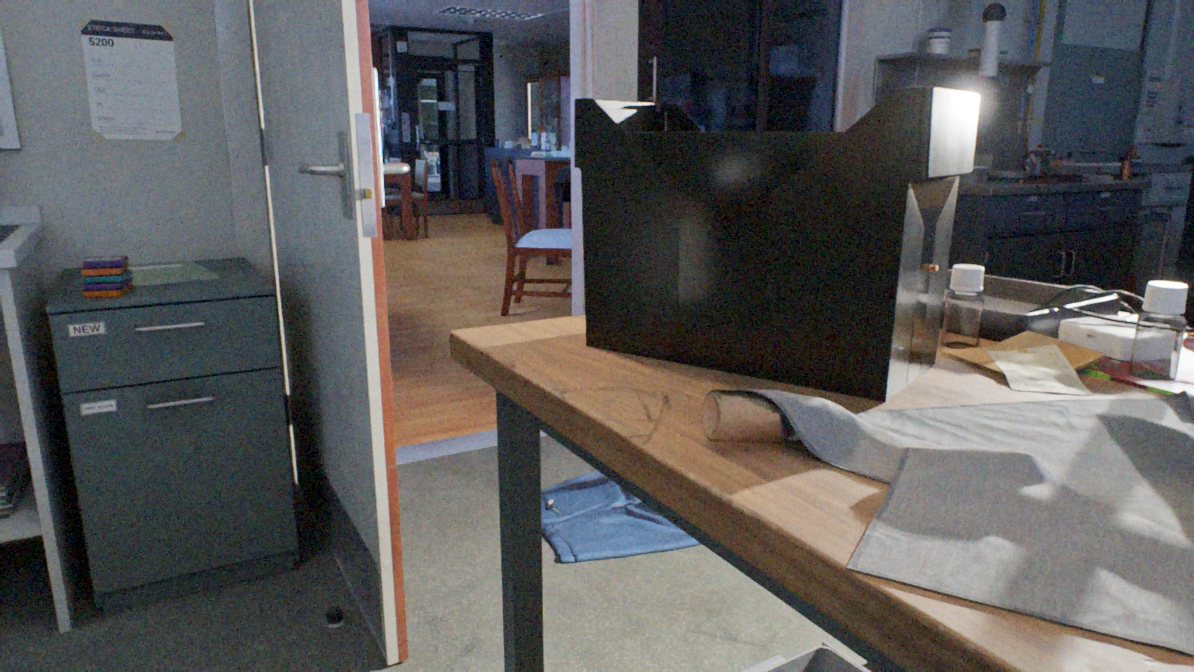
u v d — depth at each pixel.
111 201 2.205
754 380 0.757
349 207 1.500
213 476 1.932
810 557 0.448
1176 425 0.637
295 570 2.089
